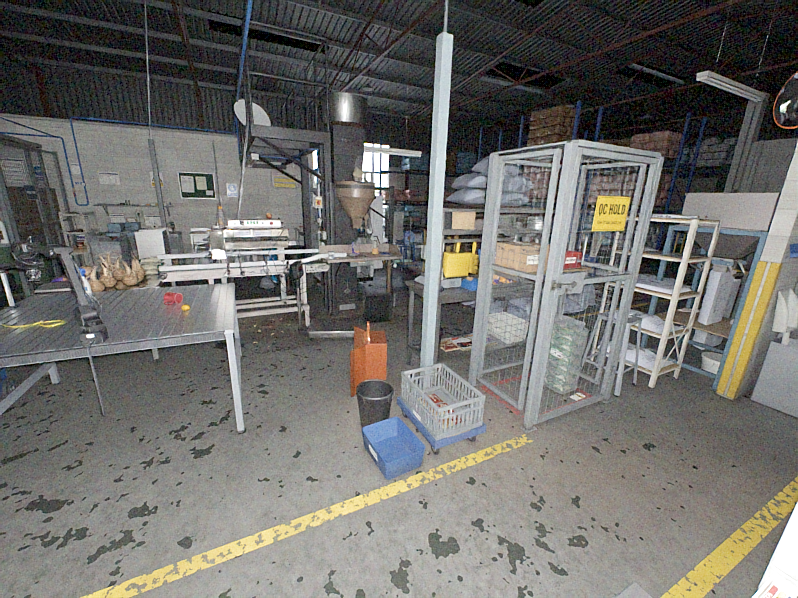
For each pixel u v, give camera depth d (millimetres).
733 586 1455
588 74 13055
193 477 1949
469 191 5331
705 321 3265
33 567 1450
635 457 2204
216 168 6732
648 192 2348
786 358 2691
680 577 1488
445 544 1610
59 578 1412
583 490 1937
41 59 10630
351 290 4880
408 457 1984
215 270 3643
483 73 12692
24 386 2406
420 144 17736
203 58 11059
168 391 2792
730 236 2956
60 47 10205
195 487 1882
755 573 1509
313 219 5877
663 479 2029
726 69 12857
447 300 2805
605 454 2224
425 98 14810
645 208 2375
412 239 7239
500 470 2068
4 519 1657
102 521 1667
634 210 2489
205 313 2378
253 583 1421
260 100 14064
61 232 5722
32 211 4972
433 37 10205
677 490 1952
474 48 10876
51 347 1791
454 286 2937
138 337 1950
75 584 1393
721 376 2940
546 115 10434
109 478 1922
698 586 1452
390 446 2241
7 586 1375
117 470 1979
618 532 1690
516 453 2213
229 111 13693
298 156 5595
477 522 1726
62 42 9772
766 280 2628
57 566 1458
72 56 10643
